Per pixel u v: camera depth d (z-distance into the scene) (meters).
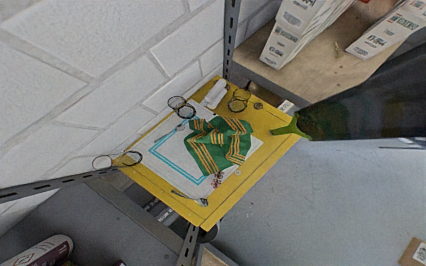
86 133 0.219
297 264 1.064
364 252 1.078
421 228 1.109
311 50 0.338
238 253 1.083
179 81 0.291
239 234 1.110
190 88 0.356
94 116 0.204
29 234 0.258
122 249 0.252
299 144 1.258
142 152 0.345
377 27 0.269
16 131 0.146
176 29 0.190
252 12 0.287
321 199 1.160
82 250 0.252
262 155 0.342
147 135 0.354
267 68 0.328
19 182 0.200
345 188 1.177
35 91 0.131
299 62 0.331
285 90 0.321
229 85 0.375
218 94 0.329
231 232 1.113
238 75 0.563
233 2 0.203
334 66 0.328
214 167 0.329
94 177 0.303
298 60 0.332
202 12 0.198
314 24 0.213
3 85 0.113
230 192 0.325
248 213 1.142
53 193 0.282
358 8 0.363
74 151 0.234
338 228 1.114
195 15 0.195
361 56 0.326
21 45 0.105
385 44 0.283
